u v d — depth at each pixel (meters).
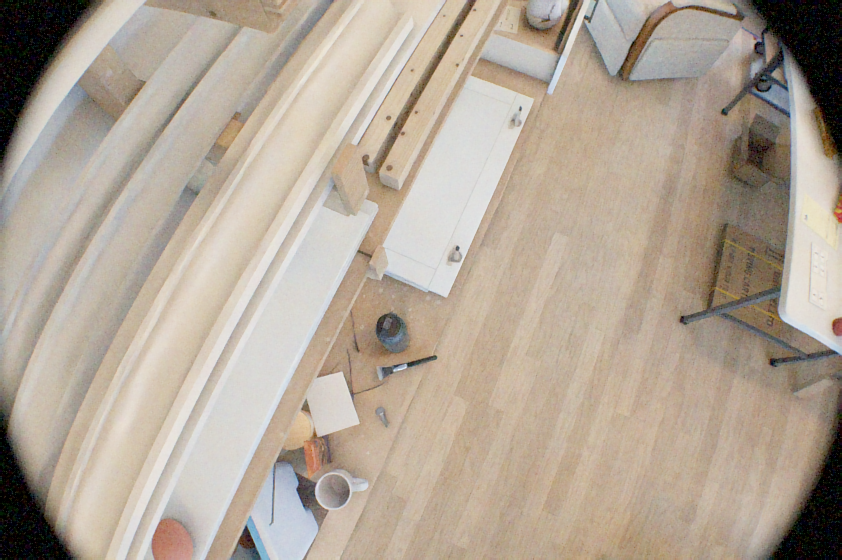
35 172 0.429
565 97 2.227
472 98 1.176
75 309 0.362
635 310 1.902
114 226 0.383
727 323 1.883
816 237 1.193
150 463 0.312
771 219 2.036
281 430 0.594
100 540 0.299
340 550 0.897
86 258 0.371
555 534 1.644
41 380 0.343
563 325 1.884
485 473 1.715
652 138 2.160
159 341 0.341
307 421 0.869
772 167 1.969
